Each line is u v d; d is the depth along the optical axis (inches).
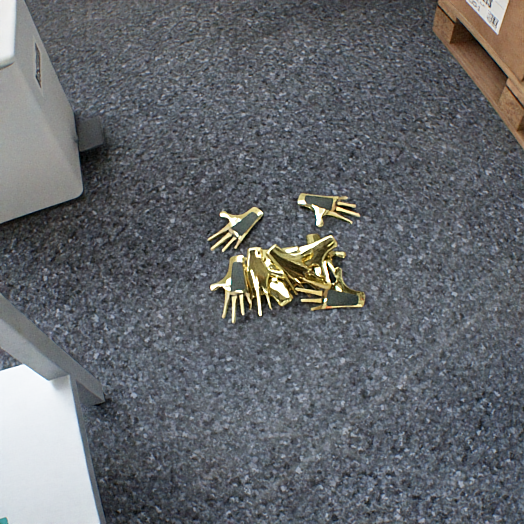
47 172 42.11
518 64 42.95
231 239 43.47
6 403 30.15
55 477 27.98
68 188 44.69
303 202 44.75
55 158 41.10
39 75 38.74
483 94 50.35
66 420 29.58
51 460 28.46
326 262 41.73
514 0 39.72
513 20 41.00
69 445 28.87
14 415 29.78
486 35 45.97
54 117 41.22
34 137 38.34
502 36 43.53
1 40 32.14
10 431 29.31
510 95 45.80
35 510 27.07
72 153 45.45
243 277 40.78
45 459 28.49
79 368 33.47
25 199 43.93
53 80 44.18
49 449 28.77
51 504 27.24
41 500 27.35
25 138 38.08
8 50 31.46
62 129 43.44
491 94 49.49
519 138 46.88
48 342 28.90
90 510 27.07
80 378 32.96
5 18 33.48
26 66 35.02
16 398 30.29
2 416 29.76
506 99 46.67
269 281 41.07
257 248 41.23
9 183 41.55
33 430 29.32
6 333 24.26
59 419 29.61
